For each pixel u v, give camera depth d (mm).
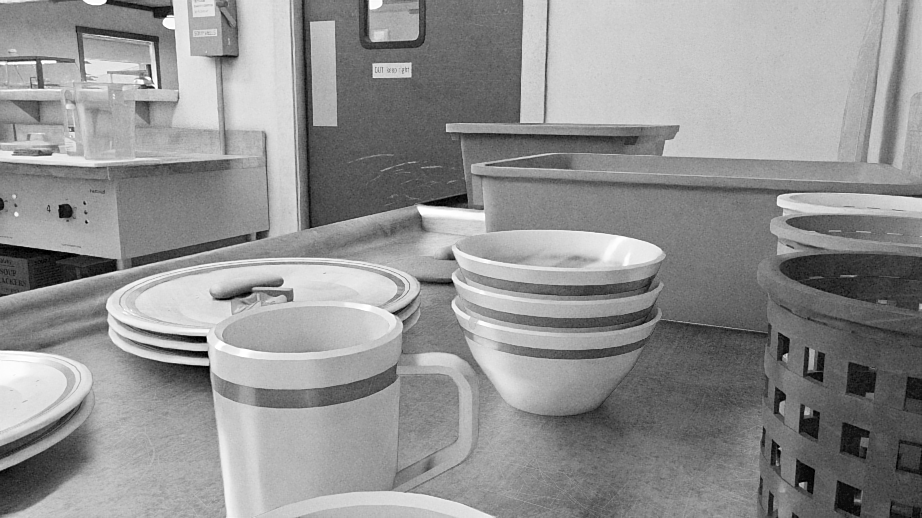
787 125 1934
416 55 2430
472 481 366
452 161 2440
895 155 1338
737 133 1992
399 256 948
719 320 634
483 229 1103
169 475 369
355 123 2583
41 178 2273
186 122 2879
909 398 320
